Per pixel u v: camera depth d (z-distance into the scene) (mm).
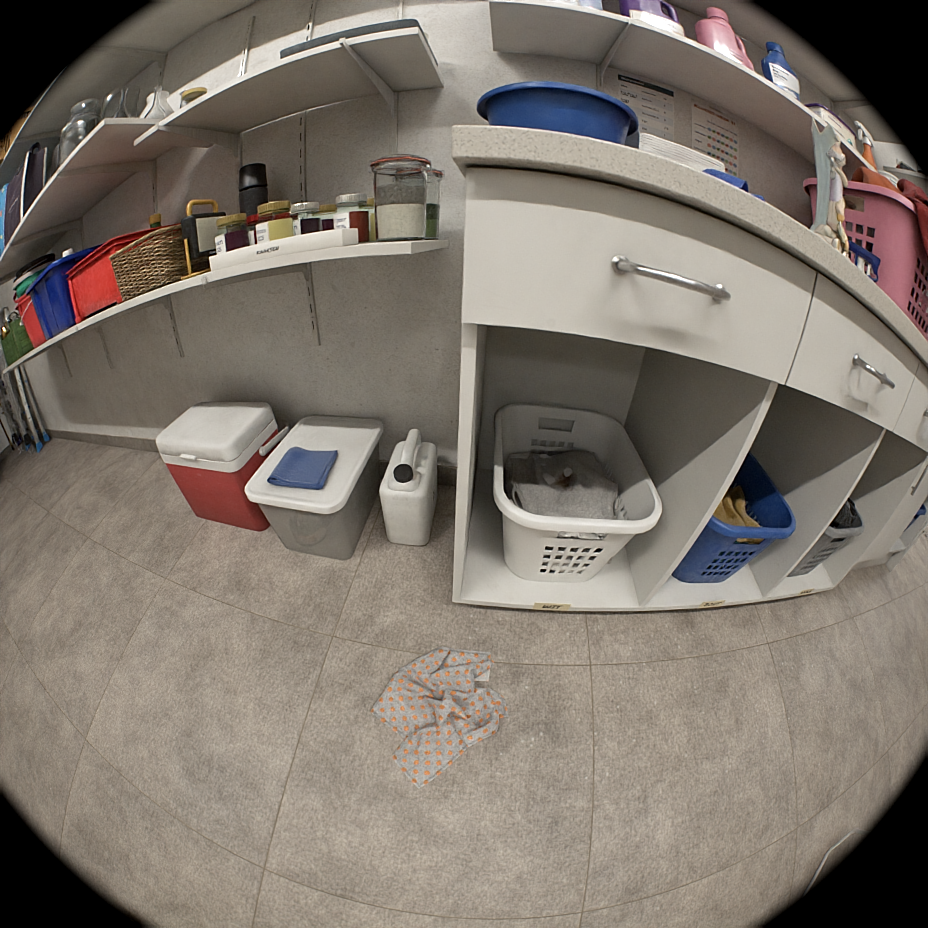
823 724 343
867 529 500
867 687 332
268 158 564
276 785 422
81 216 527
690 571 693
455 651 717
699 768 412
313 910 191
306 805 400
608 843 326
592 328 332
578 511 706
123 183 513
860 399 272
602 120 253
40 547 729
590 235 271
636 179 207
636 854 286
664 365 679
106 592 690
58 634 500
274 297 831
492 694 623
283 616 759
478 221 280
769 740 395
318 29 289
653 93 353
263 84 288
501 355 864
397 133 534
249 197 546
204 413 911
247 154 548
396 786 463
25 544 708
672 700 569
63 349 970
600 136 273
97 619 605
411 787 463
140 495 1067
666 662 652
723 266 251
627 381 849
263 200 574
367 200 576
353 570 892
